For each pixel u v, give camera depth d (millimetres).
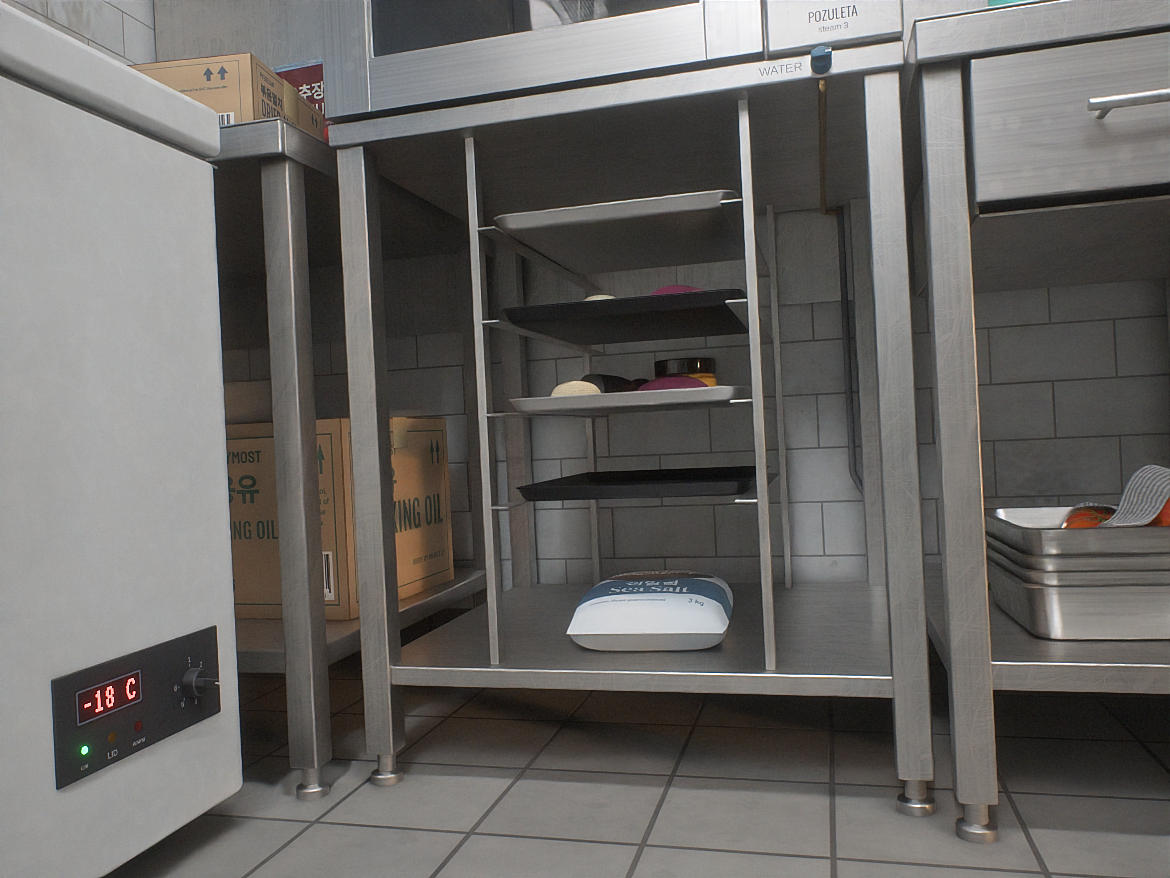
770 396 1714
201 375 1046
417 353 1897
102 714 877
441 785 1188
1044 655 967
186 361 1022
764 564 1094
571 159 1300
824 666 1097
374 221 1213
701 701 1496
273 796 1178
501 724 1427
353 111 1173
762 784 1139
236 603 1399
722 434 1738
